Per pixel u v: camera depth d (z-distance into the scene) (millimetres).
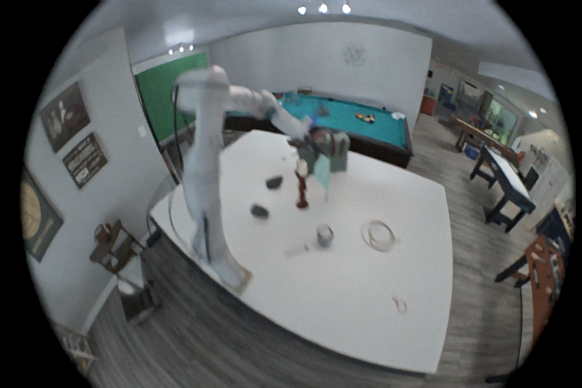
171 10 669
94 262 790
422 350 401
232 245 807
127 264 1055
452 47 1452
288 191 1063
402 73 2394
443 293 558
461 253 1395
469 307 944
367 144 1553
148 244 1527
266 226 887
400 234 820
